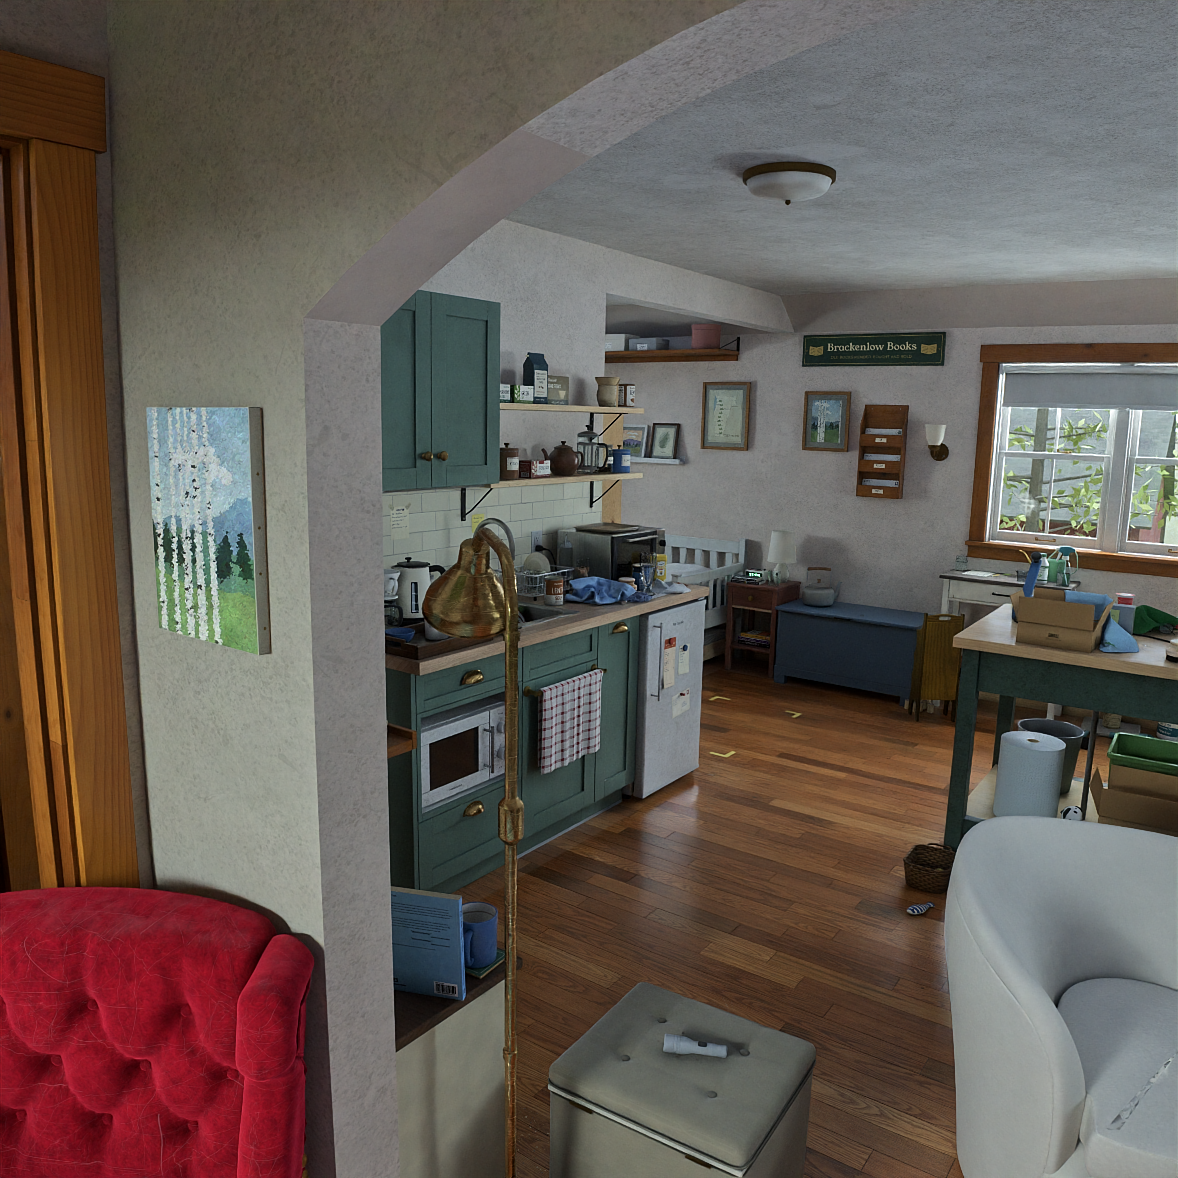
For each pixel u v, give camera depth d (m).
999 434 5.619
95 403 1.439
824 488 6.253
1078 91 2.181
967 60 2.029
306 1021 1.409
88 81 1.359
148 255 1.393
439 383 3.247
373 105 1.083
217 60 1.242
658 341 6.562
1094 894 2.223
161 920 1.353
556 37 0.925
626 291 4.629
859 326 5.943
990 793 3.789
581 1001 2.709
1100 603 3.346
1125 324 5.095
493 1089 1.815
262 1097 1.277
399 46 1.048
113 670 1.514
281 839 1.380
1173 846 2.235
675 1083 1.778
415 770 3.005
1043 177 2.961
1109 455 5.334
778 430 6.390
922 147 2.699
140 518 1.497
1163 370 4.996
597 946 3.002
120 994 1.309
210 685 1.437
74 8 1.348
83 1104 1.353
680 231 4.043
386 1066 1.488
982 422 5.597
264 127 1.201
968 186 3.119
